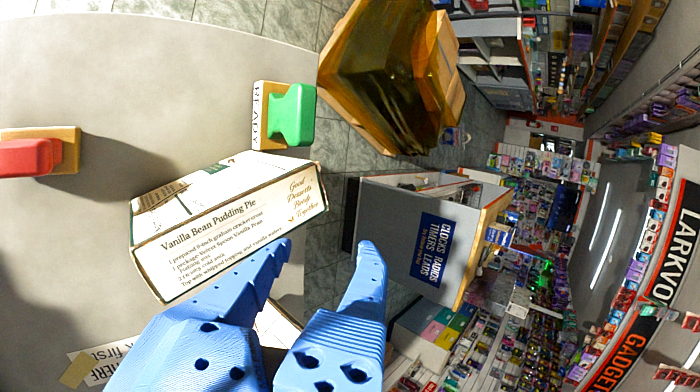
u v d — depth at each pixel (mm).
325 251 1685
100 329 121
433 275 1290
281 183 127
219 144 175
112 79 104
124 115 118
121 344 135
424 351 2553
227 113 173
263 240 125
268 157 161
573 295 3216
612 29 1067
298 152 234
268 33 991
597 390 1322
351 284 84
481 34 1547
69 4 346
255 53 174
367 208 1560
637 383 931
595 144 3774
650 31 739
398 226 1416
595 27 1301
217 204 105
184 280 96
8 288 61
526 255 5173
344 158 1596
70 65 79
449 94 1172
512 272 4596
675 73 599
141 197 133
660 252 1066
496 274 1370
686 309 706
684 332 627
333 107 1396
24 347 64
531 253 5165
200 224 98
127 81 112
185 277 96
